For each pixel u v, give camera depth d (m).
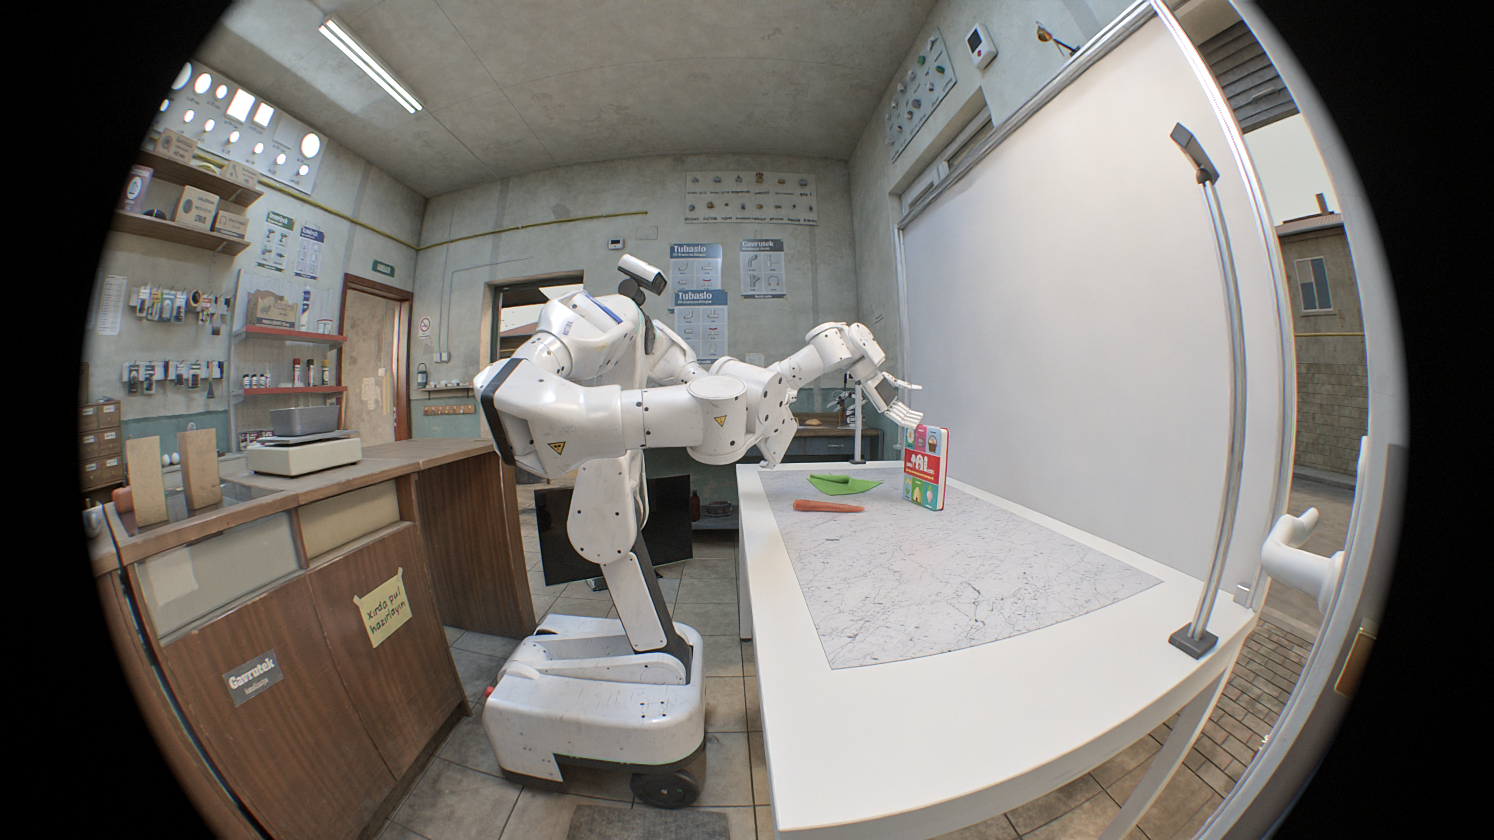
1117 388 0.631
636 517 0.997
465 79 1.679
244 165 0.751
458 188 3.122
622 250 3.282
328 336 1.914
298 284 1.704
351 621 0.654
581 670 0.938
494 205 3.177
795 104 2.492
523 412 0.461
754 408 0.586
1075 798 0.603
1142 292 0.529
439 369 3.279
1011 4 0.801
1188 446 0.444
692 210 3.268
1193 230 0.363
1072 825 0.513
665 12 1.514
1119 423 0.629
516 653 1.008
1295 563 0.053
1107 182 0.546
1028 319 0.928
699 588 2.371
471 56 1.485
